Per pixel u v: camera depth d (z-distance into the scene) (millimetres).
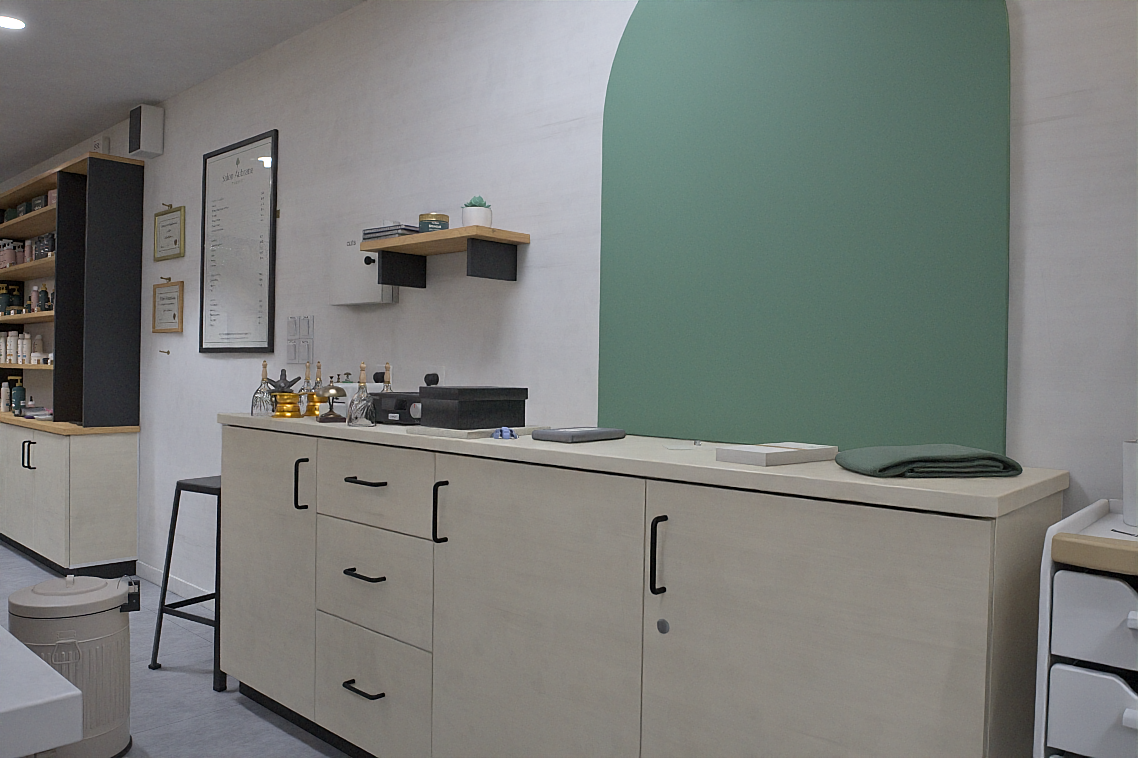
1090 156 1433
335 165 2999
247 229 3409
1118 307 1404
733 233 1887
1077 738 1023
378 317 2816
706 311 1934
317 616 2286
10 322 5271
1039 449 1486
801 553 1340
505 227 2409
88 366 3981
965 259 1554
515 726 1771
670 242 2002
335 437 2210
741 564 1413
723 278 1904
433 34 2636
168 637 3237
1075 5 1447
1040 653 1052
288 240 3211
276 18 3036
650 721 1536
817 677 1319
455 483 1904
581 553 1651
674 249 1994
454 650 1903
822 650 1314
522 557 1760
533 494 1740
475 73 2501
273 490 2447
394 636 2053
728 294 1895
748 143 1863
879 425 1662
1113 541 1003
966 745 1167
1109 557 989
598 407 2147
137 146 3943
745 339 1865
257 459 2511
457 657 1896
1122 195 1401
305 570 2328
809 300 1764
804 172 1773
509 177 2400
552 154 2288
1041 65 1485
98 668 2167
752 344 1854
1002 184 1511
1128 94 1394
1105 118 1417
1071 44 1452
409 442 1998
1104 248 1419
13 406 4860
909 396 1623
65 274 4302
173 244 3891
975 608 1163
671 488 1510
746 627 1405
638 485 1559
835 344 1725
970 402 1547
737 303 1880
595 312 2183
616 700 1589
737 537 1419
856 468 1363
